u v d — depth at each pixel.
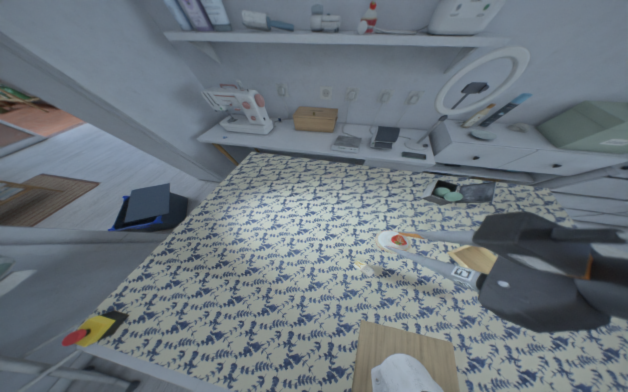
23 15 0.434
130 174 1.720
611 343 0.384
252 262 0.509
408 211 0.627
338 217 0.612
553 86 0.664
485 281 0.111
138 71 0.680
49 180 1.661
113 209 1.431
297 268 0.497
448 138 0.786
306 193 0.689
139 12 0.632
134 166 1.803
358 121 1.027
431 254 0.521
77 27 0.515
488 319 0.415
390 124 1.006
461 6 0.430
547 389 0.340
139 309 0.433
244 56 0.757
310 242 0.550
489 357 0.371
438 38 0.489
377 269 0.493
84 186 1.603
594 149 0.681
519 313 0.088
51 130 2.326
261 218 0.612
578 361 0.366
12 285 0.408
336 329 0.404
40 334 0.639
